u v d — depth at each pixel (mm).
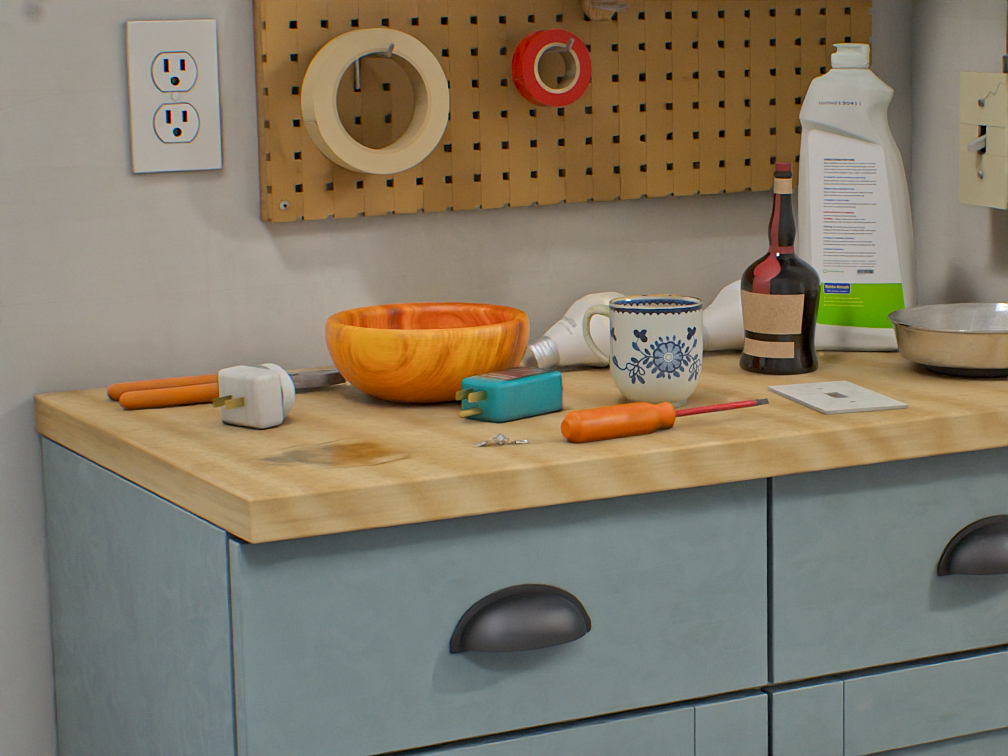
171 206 2045
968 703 1991
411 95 2115
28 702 2045
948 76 2339
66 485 1957
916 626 1954
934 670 1969
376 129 2104
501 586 1768
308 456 1760
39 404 1995
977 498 1966
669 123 2242
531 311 2221
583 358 2091
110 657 1908
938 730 1979
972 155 2234
